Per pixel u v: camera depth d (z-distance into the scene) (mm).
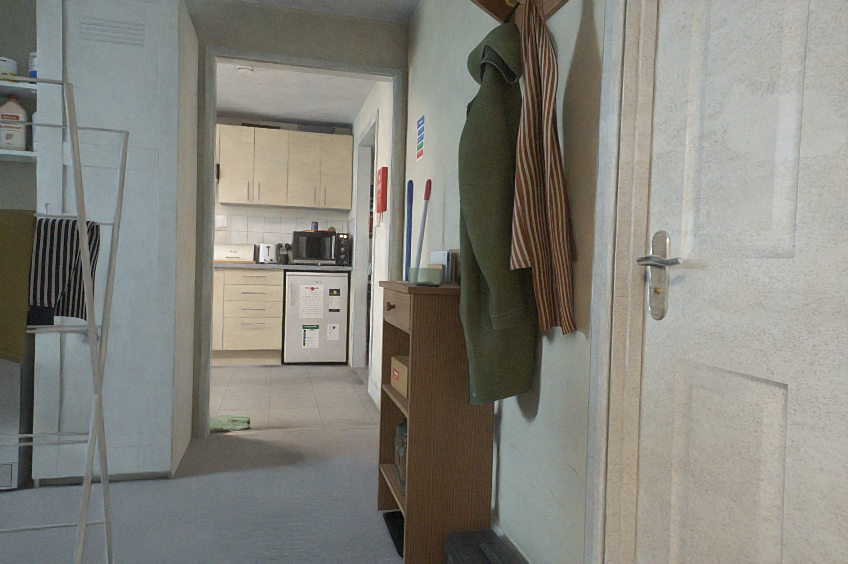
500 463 1828
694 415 1092
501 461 1821
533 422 1604
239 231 5686
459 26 2357
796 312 885
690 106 1126
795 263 889
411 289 1748
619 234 1235
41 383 2368
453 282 2071
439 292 1769
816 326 853
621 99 1231
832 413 828
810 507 859
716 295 1042
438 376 1788
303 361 5280
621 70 1228
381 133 4096
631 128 1233
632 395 1242
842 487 813
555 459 1476
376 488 2469
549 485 1505
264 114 5466
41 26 2327
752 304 965
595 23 1340
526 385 1565
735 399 998
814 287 858
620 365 1246
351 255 5549
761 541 945
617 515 1256
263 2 3102
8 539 1973
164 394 2478
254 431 3238
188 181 2764
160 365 2470
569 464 1406
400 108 3281
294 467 2694
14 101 2733
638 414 1247
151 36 2425
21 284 1057
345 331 5361
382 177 3812
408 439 1772
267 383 4502
